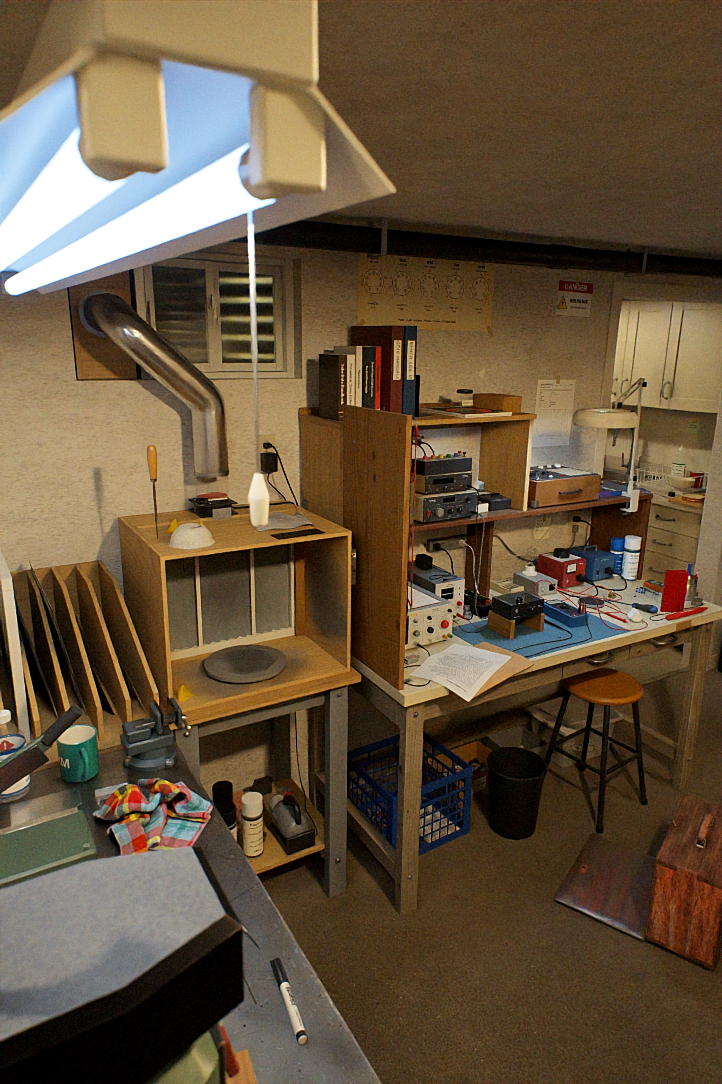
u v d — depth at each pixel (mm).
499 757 2813
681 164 1541
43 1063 364
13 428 2049
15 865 1255
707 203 1966
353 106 1179
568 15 849
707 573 4009
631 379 4697
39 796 1520
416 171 1620
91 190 342
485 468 2873
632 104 1158
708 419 4611
